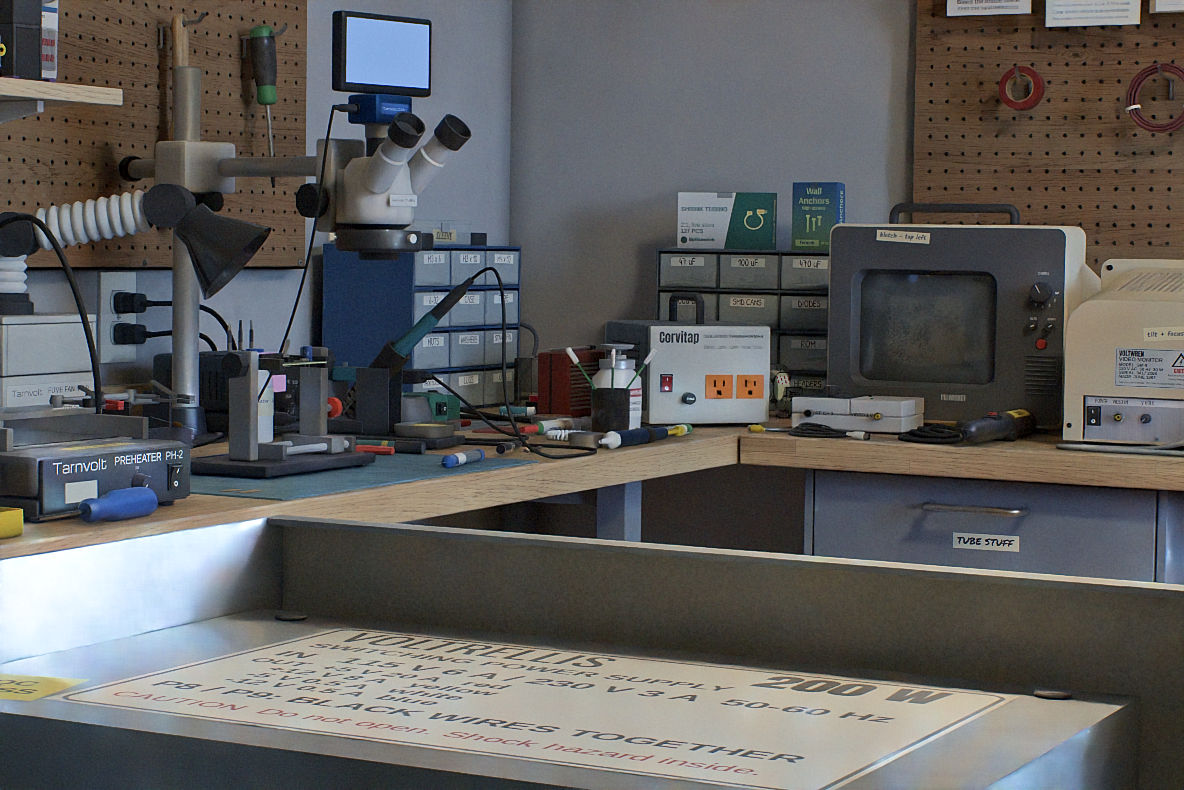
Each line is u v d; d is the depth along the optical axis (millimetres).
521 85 3946
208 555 374
